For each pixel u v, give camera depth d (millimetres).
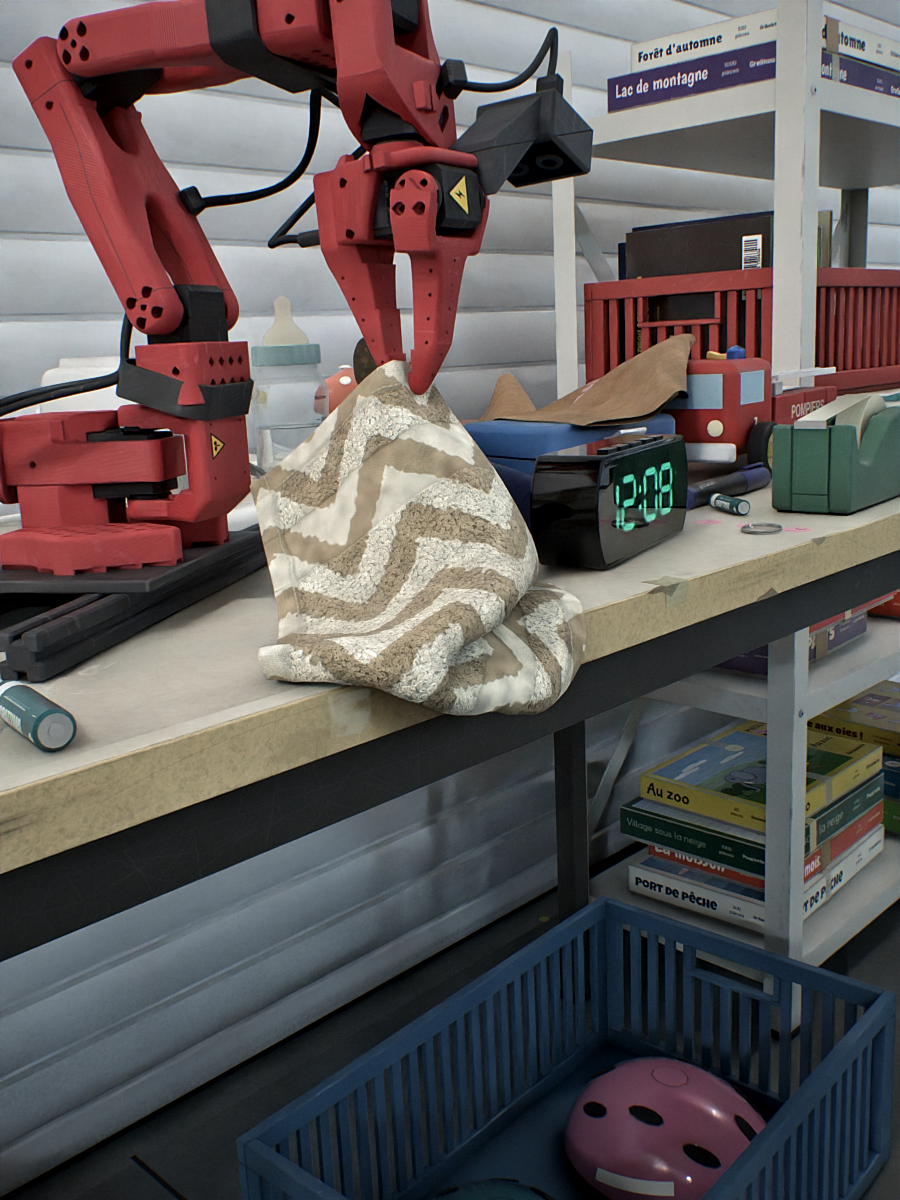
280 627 500
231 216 1266
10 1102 1200
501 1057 1275
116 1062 1288
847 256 1999
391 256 517
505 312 1602
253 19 473
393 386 502
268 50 481
